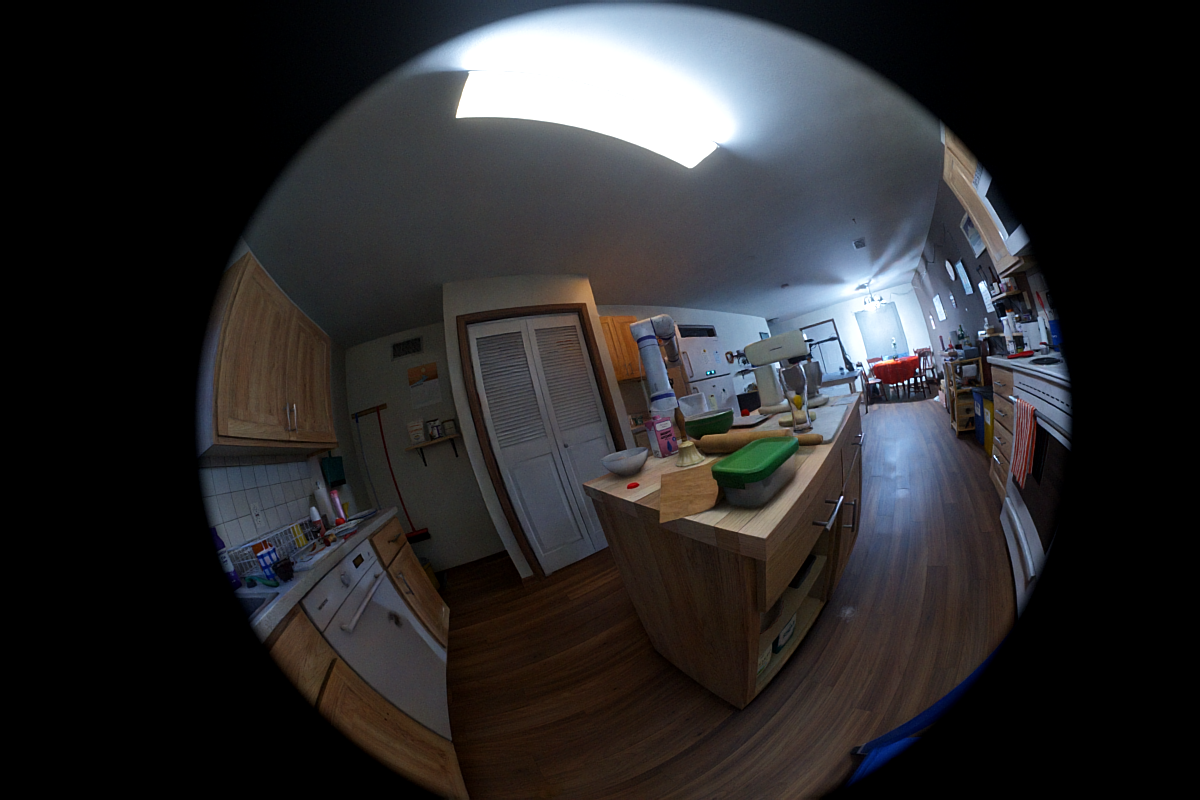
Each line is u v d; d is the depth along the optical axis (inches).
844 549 25.94
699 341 99.84
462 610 44.71
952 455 36.33
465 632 35.93
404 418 63.22
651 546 19.80
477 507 74.56
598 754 9.43
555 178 32.32
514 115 12.64
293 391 15.48
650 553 20.36
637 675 25.44
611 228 55.69
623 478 26.91
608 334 95.83
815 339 206.32
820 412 27.78
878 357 151.27
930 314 83.02
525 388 66.79
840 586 28.81
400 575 26.03
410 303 51.81
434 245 36.42
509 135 17.39
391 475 58.28
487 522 75.62
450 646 29.86
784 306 169.73
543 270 67.80
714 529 12.36
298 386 16.97
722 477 13.41
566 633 38.00
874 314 145.93
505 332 63.79
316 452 25.97
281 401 11.82
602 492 24.18
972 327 30.27
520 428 64.71
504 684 22.32
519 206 37.27
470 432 55.96
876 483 52.89
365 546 21.04
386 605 18.12
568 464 70.74
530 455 65.16
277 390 10.71
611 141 25.14
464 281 55.78
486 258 51.00
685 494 17.86
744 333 175.43
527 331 67.40
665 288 106.95
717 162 32.57
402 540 35.27
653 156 30.69
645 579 23.24
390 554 27.67
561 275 73.15
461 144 14.76
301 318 15.20
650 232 61.11
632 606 44.60
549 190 35.43
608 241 61.84
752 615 12.10
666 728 13.80
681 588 17.67
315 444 22.02
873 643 13.42
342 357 46.29
